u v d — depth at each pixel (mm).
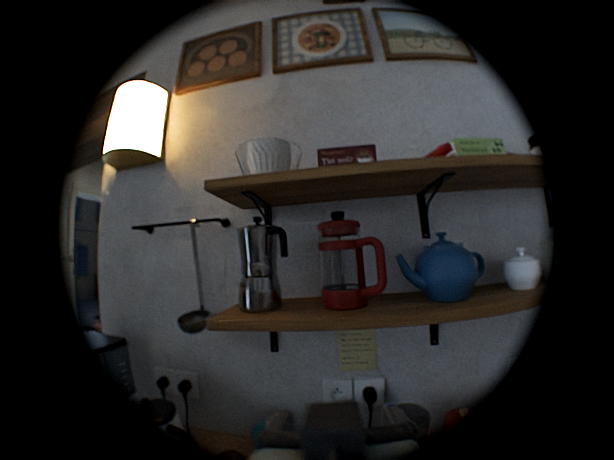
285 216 634
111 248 702
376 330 568
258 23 714
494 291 449
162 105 712
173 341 635
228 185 444
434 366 537
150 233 680
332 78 667
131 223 701
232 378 600
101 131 891
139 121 640
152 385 628
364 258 593
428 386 532
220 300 630
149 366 636
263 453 100
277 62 684
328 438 91
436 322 366
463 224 570
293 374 581
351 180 448
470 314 359
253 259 473
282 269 618
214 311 629
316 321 392
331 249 451
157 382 590
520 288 413
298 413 566
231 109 699
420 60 638
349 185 481
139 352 646
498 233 554
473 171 419
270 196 528
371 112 638
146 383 631
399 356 552
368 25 677
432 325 546
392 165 407
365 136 632
